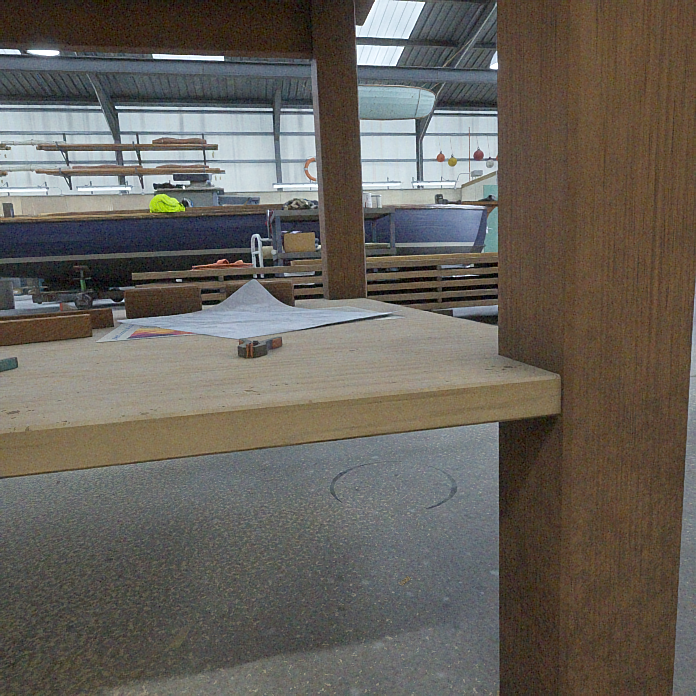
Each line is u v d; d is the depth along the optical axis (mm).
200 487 718
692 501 610
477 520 589
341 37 847
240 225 5036
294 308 705
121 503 679
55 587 499
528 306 265
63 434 200
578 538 250
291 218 4335
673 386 249
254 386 249
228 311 710
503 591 319
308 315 606
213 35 840
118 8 807
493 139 15000
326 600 460
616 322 238
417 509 623
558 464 249
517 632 305
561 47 223
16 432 196
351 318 540
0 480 778
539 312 255
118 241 4947
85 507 672
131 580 505
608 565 256
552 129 233
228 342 412
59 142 12255
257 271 2136
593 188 226
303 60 11650
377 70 6091
